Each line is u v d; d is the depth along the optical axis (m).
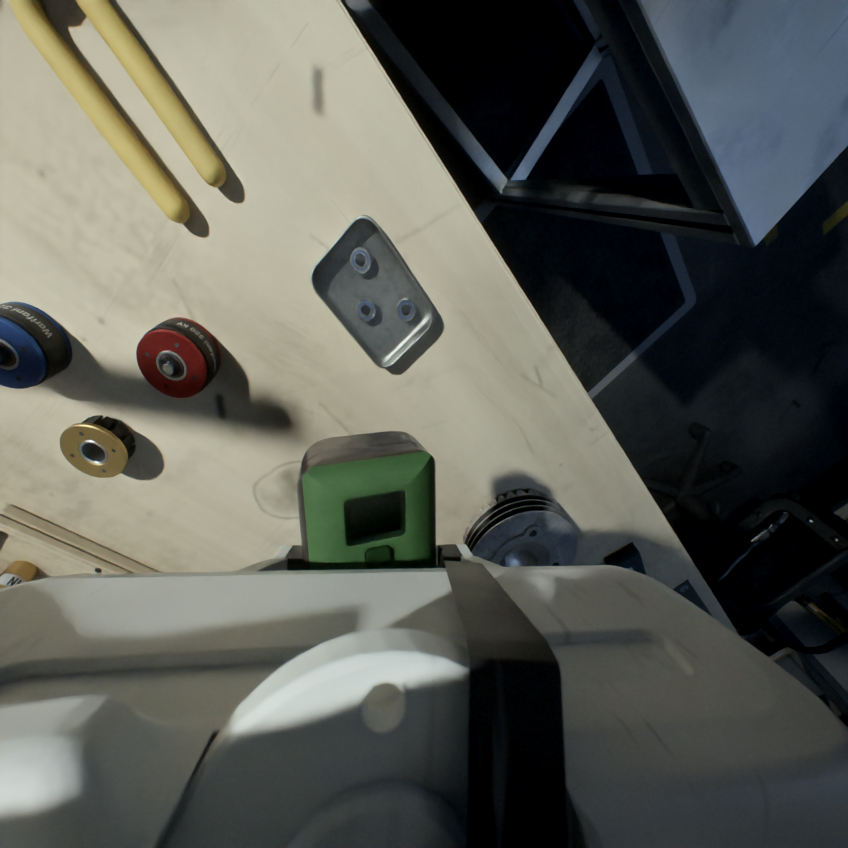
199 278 0.254
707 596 0.565
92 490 0.321
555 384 0.338
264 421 0.313
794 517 1.164
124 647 0.069
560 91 0.962
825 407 1.670
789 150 0.287
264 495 0.351
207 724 0.053
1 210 0.221
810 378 1.572
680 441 1.641
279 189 0.236
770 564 1.305
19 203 0.220
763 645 2.037
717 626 0.089
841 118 0.281
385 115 0.226
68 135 0.209
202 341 0.259
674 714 0.060
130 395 0.286
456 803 0.051
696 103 0.262
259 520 0.365
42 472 0.306
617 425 1.542
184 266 0.249
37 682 0.062
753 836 0.050
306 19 0.201
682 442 1.645
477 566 0.112
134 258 0.243
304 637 0.075
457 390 0.326
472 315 0.295
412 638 0.053
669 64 0.249
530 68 0.930
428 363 0.310
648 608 0.096
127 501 0.332
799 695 0.067
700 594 0.559
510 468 0.380
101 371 0.274
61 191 0.221
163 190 0.216
